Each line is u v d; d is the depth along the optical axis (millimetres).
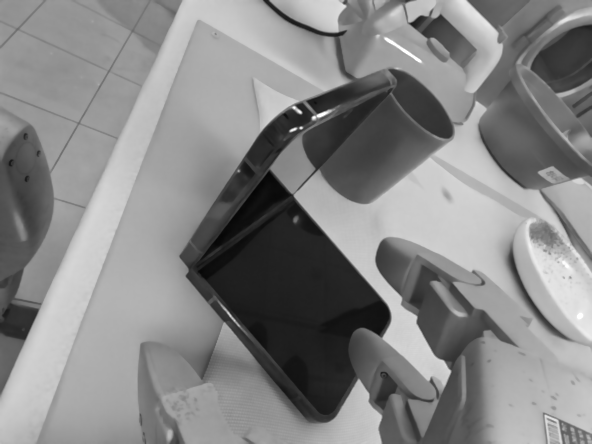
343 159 313
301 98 384
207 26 355
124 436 163
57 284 186
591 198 878
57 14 1358
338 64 492
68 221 1018
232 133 299
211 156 274
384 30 281
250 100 334
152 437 93
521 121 585
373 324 263
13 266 528
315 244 272
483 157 626
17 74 1150
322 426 216
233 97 323
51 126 1128
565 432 71
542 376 85
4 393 156
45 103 1155
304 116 130
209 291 210
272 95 355
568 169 582
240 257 232
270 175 156
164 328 195
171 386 99
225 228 185
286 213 272
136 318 190
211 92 310
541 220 488
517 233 449
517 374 85
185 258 206
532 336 107
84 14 1432
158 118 275
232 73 339
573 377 87
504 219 520
